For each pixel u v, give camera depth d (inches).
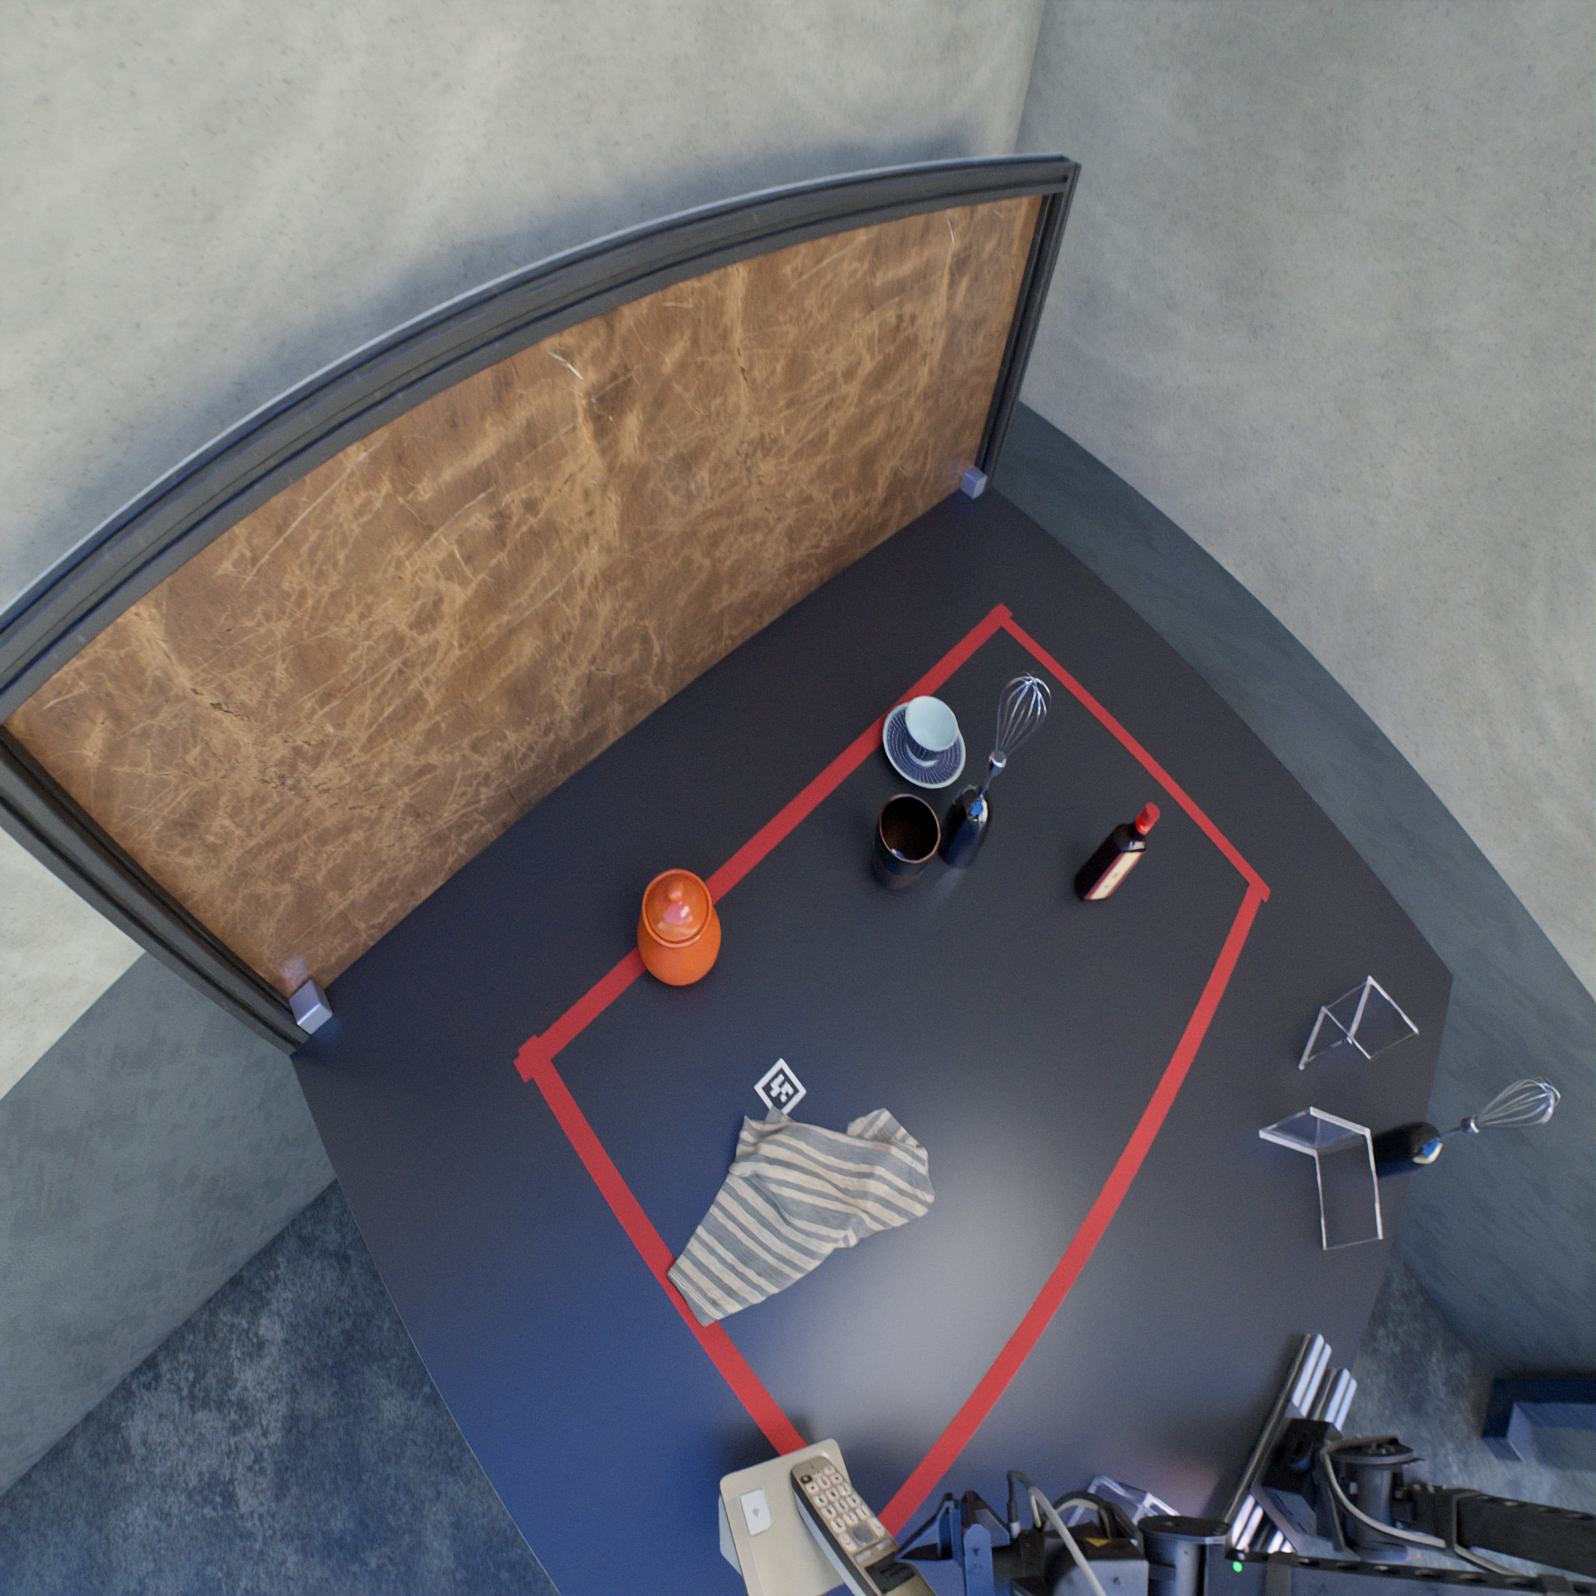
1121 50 30.40
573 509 26.34
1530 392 21.52
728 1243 27.11
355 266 19.98
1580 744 25.62
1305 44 22.33
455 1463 46.67
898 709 38.88
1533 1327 38.70
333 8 13.84
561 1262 26.63
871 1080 30.50
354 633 22.11
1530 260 18.79
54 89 9.96
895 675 41.08
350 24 14.50
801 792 37.13
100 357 14.98
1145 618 53.36
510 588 26.45
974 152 38.07
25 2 8.37
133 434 17.21
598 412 24.20
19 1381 33.54
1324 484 35.06
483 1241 26.78
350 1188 27.24
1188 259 35.24
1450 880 37.15
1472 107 17.70
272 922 26.33
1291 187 27.36
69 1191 30.83
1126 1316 25.49
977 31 30.79
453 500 22.05
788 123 28.35
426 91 17.60
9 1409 33.77
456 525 22.77
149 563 13.99
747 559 36.95
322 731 23.34
